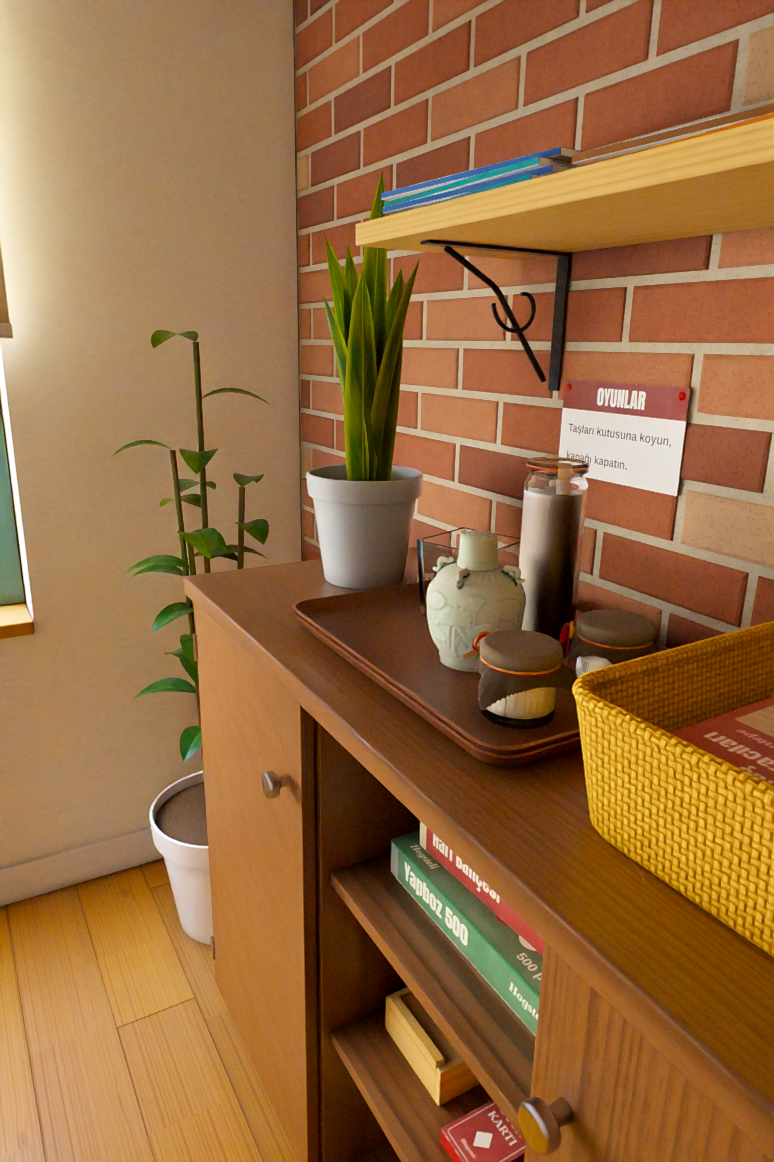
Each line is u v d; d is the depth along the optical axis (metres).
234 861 1.176
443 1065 0.894
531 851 0.550
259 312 1.671
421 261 1.276
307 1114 1.029
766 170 0.518
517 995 0.718
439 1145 0.856
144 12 1.423
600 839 0.564
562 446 1.043
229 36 1.503
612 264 0.931
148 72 1.451
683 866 0.496
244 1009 1.240
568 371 1.018
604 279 0.949
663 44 0.832
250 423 1.725
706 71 0.794
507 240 0.882
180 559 1.421
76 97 1.405
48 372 1.499
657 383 0.897
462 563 0.809
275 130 1.590
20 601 1.686
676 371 0.872
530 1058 0.688
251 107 1.556
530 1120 0.510
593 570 1.031
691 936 0.473
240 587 1.128
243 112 1.551
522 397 1.108
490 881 0.549
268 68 1.553
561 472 0.807
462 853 0.577
